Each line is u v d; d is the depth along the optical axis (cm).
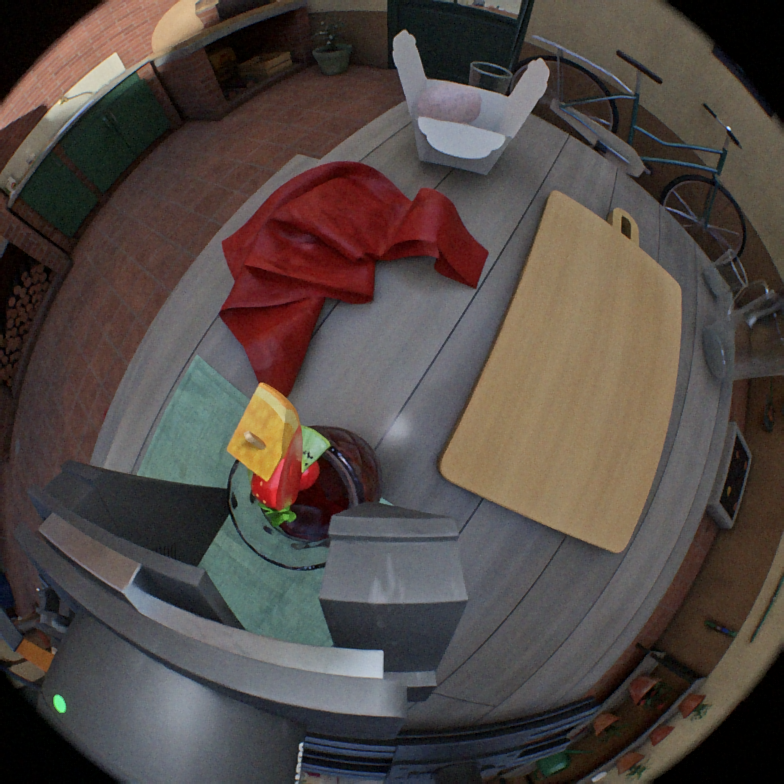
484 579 26.2
